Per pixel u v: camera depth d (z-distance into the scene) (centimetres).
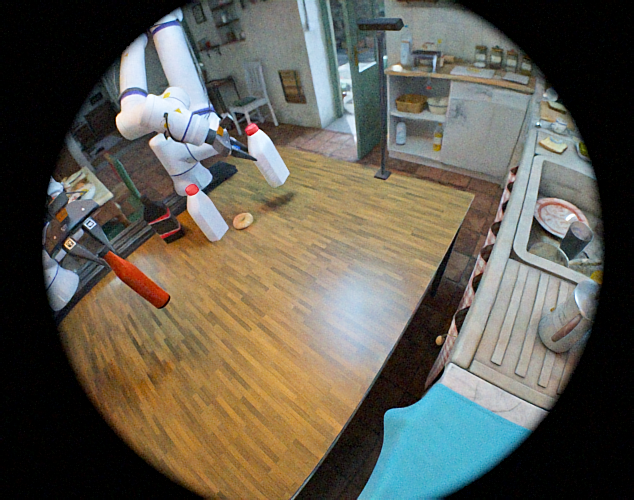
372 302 69.7
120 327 78.4
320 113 317.8
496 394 42.1
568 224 82.0
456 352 49.1
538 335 48.0
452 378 45.8
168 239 101.1
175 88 76.2
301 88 299.3
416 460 37.9
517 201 72.7
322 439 50.1
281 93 329.6
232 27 317.3
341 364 60.2
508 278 58.3
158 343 72.2
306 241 89.8
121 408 59.4
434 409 42.7
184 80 92.6
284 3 228.2
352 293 72.7
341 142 296.6
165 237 99.9
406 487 35.3
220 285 83.3
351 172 113.6
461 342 50.1
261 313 73.5
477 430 38.8
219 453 50.5
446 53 183.7
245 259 89.2
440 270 126.9
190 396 60.3
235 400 58.3
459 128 187.7
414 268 74.5
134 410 58.9
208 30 314.3
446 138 200.5
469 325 52.0
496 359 46.7
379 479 38.2
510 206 72.3
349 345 63.0
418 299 67.8
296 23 240.3
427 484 34.8
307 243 89.0
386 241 83.3
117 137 553.6
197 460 49.6
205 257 93.5
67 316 85.9
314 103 309.3
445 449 38.1
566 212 83.7
